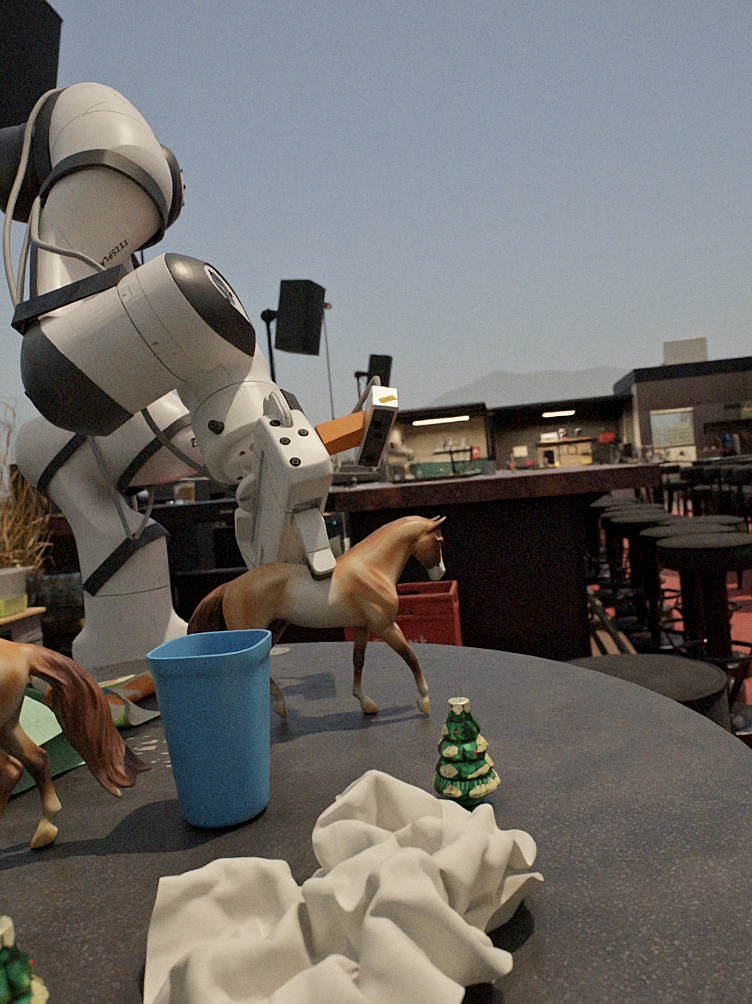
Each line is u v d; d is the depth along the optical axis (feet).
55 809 1.337
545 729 1.680
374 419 2.150
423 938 0.828
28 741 1.324
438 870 0.886
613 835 1.183
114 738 1.311
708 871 1.061
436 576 1.925
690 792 1.309
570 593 10.187
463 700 1.322
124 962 0.971
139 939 1.018
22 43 9.493
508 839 1.015
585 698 1.874
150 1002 0.885
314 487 1.735
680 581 10.940
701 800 1.276
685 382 47.487
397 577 1.864
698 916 0.961
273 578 1.792
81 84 2.472
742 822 1.190
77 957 0.991
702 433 47.437
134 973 0.947
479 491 9.444
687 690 5.170
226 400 2.021
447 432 59.135
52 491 3.084
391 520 10.577
